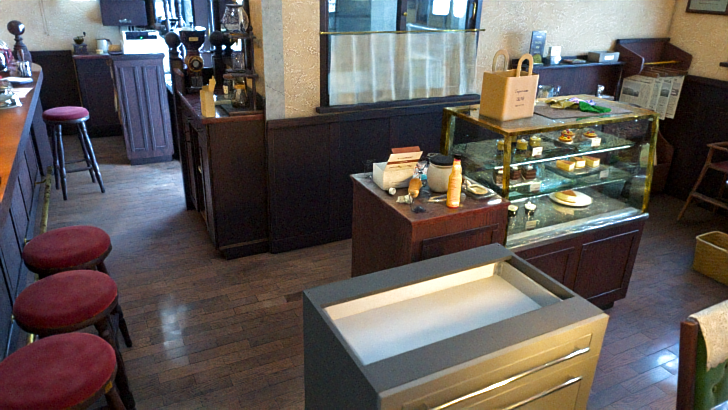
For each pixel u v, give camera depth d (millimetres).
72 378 1475
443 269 1838
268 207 3448
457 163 2164
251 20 3178
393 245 2300
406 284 1758
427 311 1769
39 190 4462
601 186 4130
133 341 2696
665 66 4583
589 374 1689
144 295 3078
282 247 3580
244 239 3475
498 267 1987
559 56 3935
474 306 1804
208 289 3155
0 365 1522
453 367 1380
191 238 3746
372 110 3526
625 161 4343
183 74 3536
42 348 1581
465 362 1399
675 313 3066
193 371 2508
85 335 1654
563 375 1619
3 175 1964
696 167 4523
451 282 1901
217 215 3328
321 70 3260
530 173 2720
